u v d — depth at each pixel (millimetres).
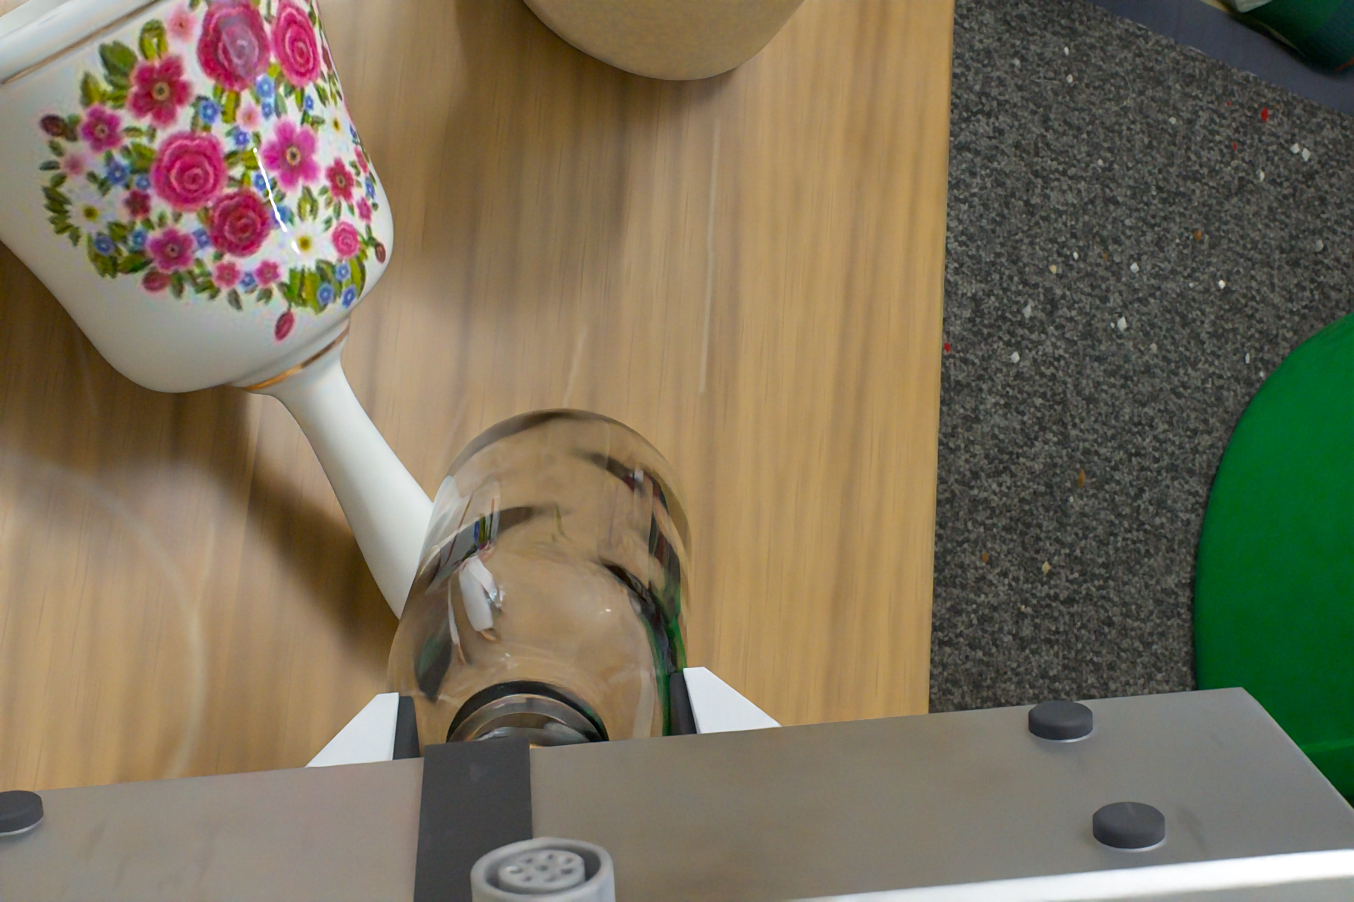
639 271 461
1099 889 187
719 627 451
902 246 498
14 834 208
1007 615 1456
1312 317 1669
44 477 387
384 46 442
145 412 399
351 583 412
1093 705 223
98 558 389
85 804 214
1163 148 1630
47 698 379
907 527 481
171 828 208
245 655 399
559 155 457
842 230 490
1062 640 1475
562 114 460
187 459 401
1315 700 1423
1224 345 1615
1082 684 1475
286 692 401
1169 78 1650
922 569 480
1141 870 188
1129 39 1638
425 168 440
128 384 399
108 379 397
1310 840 191
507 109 453
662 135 471
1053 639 1471
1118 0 1635
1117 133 1609
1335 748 1394
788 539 464
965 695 1424
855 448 478
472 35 453
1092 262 1567
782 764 213
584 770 215
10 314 391
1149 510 1541
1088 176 1585
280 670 401
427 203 439
